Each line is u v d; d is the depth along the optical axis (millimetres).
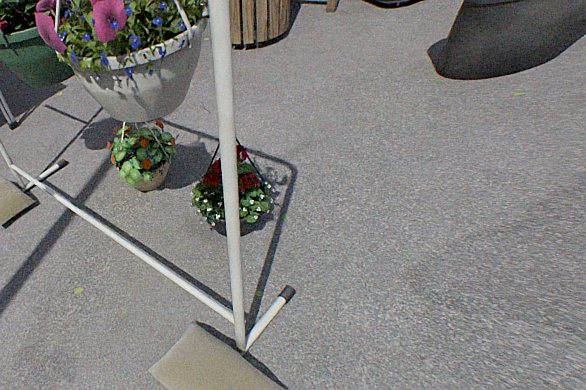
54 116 2326
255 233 1342
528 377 921
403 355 961
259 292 1172
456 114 1550
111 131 2055
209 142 1786
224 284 1222
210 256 1313
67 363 1147
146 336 1153
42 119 2332
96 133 2075
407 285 1085
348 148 1547
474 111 1541
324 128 1672
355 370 957
